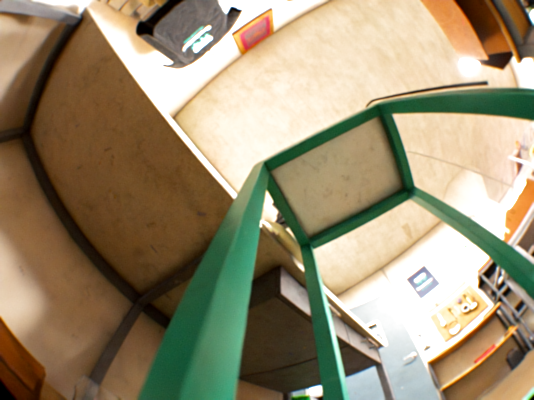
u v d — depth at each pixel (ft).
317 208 2.079
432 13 1.090
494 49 0.707
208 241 2.017
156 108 1.595
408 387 3.085
